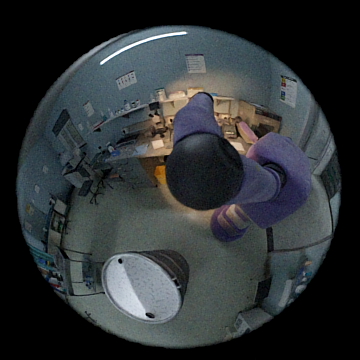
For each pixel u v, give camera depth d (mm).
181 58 440
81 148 1599
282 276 341
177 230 1361
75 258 1075
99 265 1074
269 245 917
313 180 1062
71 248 1219
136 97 906
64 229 1554
